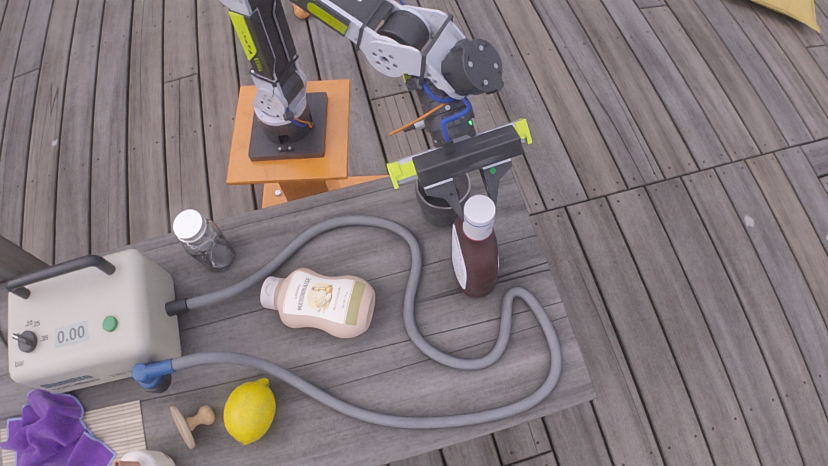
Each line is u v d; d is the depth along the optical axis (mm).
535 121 1761
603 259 1572
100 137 1716
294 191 1114
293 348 833
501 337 831
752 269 1566
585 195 1655
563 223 1615
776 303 1522
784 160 1735
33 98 1792
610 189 1667
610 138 1743
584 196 1653
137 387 798
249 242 903
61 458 732
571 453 1350
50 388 722
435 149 605
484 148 588
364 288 816
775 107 1831
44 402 735
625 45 1917
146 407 786
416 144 1715
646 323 1495
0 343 813
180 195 1628
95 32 1926
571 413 1393
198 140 1711
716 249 1599
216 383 807
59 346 671
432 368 826
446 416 786
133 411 780
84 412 774
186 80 1814
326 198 940
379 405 802
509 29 1933
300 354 830
